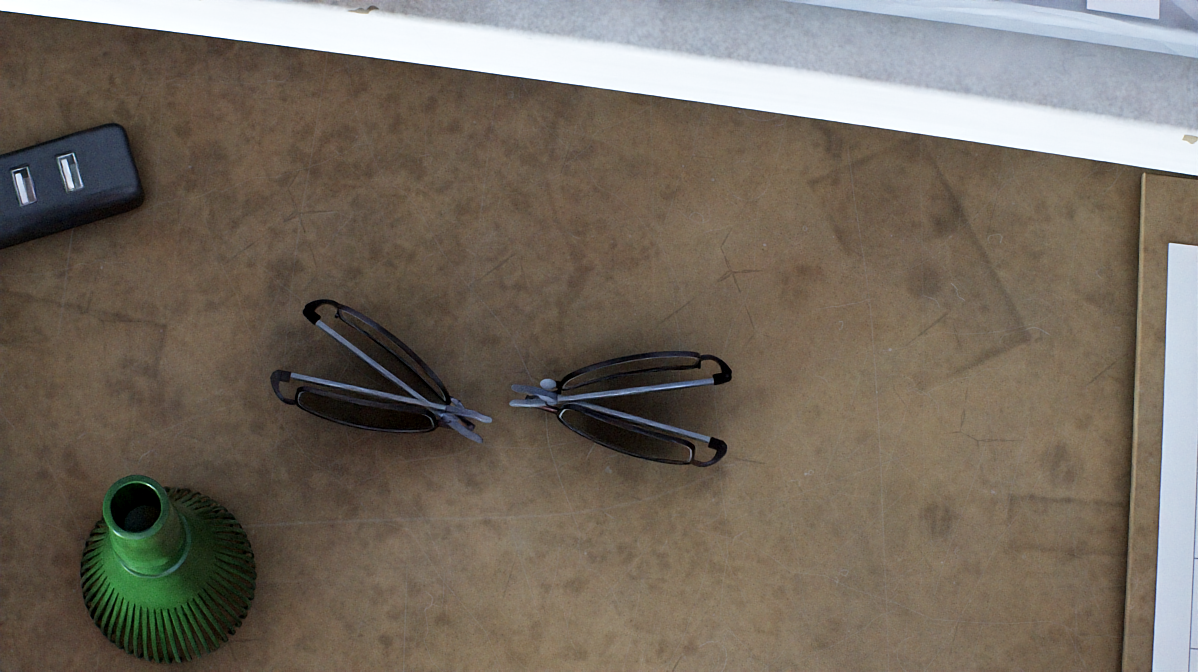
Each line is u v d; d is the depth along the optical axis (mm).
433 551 891
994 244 932
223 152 926
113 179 905
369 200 924
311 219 921
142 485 783
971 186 937
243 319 909
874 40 429
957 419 913
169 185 921
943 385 916
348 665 878
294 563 887
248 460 896
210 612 848
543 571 891
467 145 931
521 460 901
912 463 908
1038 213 936
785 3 430
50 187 903
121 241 915
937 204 935
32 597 879
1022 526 904
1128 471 911
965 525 903
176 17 435
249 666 876
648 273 922
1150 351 916
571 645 884
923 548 900
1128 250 934
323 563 887
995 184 938
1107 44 432
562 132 935
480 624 885
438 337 911
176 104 930
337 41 437
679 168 933
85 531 886
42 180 903
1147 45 431
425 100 935
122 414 898
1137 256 934
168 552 802
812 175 935
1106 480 910
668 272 922
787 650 888
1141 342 917
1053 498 907
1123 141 434
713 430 908
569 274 920
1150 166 443
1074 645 893
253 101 932
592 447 904
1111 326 926
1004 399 916
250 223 919
